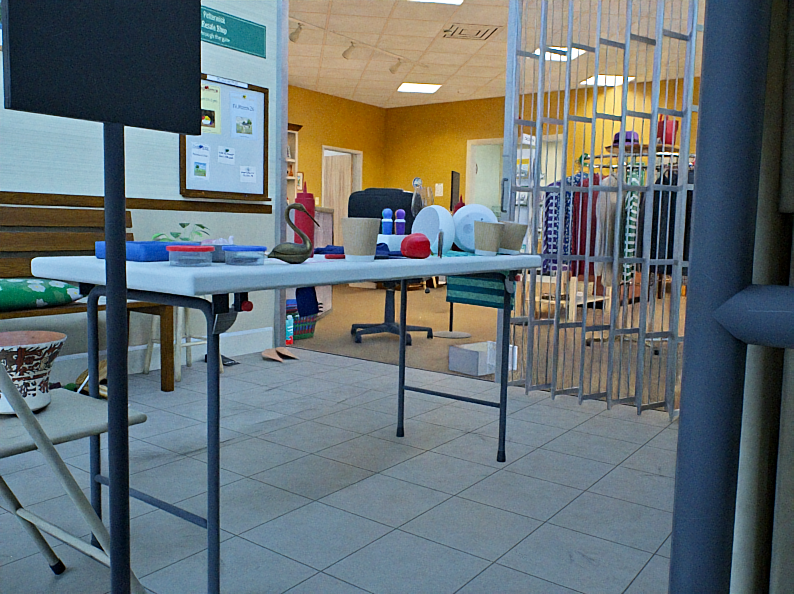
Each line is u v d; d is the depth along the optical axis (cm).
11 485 215.0
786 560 34.1
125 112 85.0
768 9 28.2
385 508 204.3
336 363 415.3
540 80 320.6
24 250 315.8
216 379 140.0
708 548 30.1
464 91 1067.7
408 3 651.8
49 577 160.6
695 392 30.0
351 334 526.3
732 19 28.1
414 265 182.5
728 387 29.3
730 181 28.6
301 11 684.1
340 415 302.5
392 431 280.8
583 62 865.0
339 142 1145.0
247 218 432.8
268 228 447.6
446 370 402.6
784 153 31.8
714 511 29.9
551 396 327.0
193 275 126.3
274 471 232.5
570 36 311.0
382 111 1230.5
